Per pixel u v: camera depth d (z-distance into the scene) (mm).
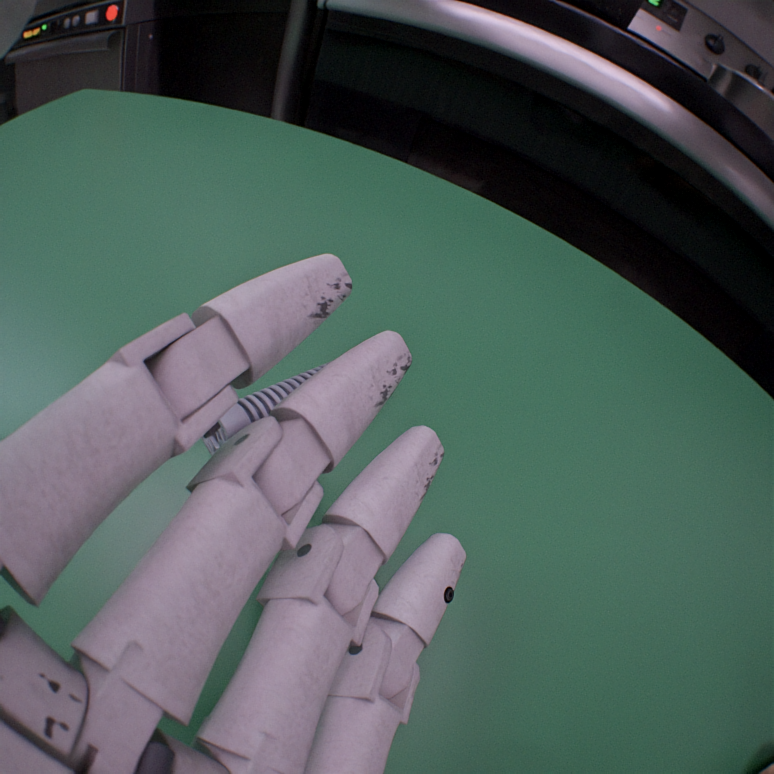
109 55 406
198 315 56
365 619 60
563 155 344
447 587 75
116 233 181
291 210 226
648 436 187
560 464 161
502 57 294
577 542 140
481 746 88
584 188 357
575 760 86
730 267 321
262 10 579
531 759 86
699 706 99
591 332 228
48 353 129
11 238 161
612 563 137
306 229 217
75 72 445
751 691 101
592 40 242
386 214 247
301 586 54
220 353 53
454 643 109
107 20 347
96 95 339
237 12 557
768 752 73
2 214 171
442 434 156
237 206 217
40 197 189
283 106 521
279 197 233
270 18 617
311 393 67
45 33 372
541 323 217
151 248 180
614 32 226
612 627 120
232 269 183
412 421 156
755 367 368
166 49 470
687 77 219
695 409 216
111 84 450
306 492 60
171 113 306
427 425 157
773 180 231
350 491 72
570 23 239
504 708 97
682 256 347
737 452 205
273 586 57
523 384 184
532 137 345
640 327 253
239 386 61
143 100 329
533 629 116
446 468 147
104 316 148
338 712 51
